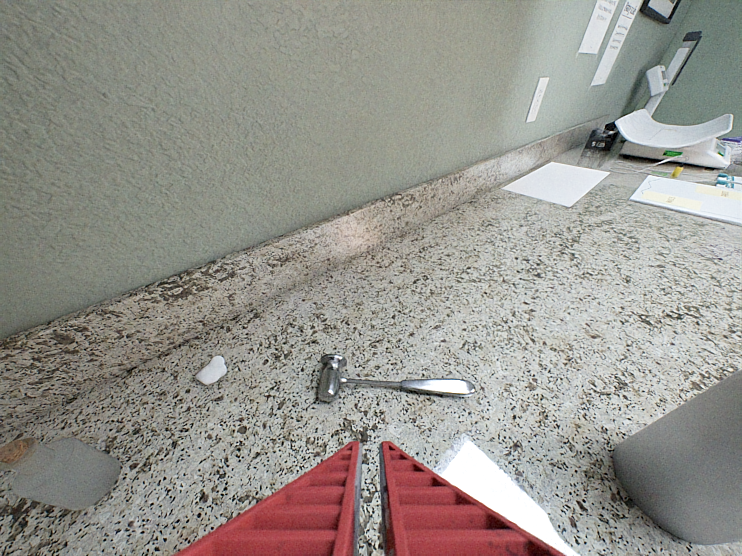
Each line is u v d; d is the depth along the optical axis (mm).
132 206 280
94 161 247
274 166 362
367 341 367
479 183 756
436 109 525
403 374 326
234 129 310
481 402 297
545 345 357
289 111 342
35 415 291
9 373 260
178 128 276
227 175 328
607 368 328
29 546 212
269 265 405
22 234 238
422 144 545
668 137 1031
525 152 877
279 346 363
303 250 437
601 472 244
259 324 395
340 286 462
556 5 639
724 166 915
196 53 259
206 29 256
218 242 358
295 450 262
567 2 665
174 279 328
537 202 739
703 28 1594
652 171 940
